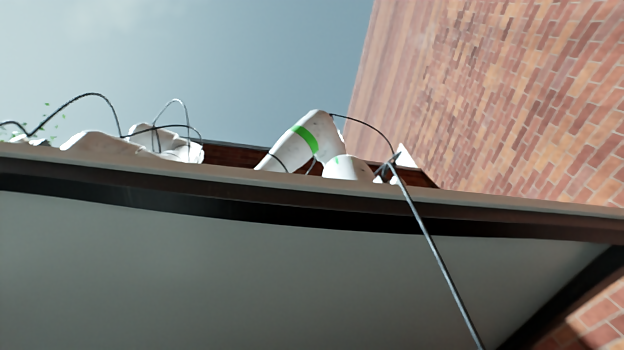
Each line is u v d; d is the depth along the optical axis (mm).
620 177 1354
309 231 522
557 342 1540
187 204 430
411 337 767
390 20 5162
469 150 2683
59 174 404
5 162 406
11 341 733
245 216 445
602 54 1498
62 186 406
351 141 7031
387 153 4787
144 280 589
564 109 1681
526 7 2038
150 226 506
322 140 1053
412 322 719
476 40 2654
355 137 6737
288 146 998
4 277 582
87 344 755
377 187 495
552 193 1711
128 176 431
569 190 1597
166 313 659
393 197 489
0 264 558
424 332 757
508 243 574
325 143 1072
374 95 5731
